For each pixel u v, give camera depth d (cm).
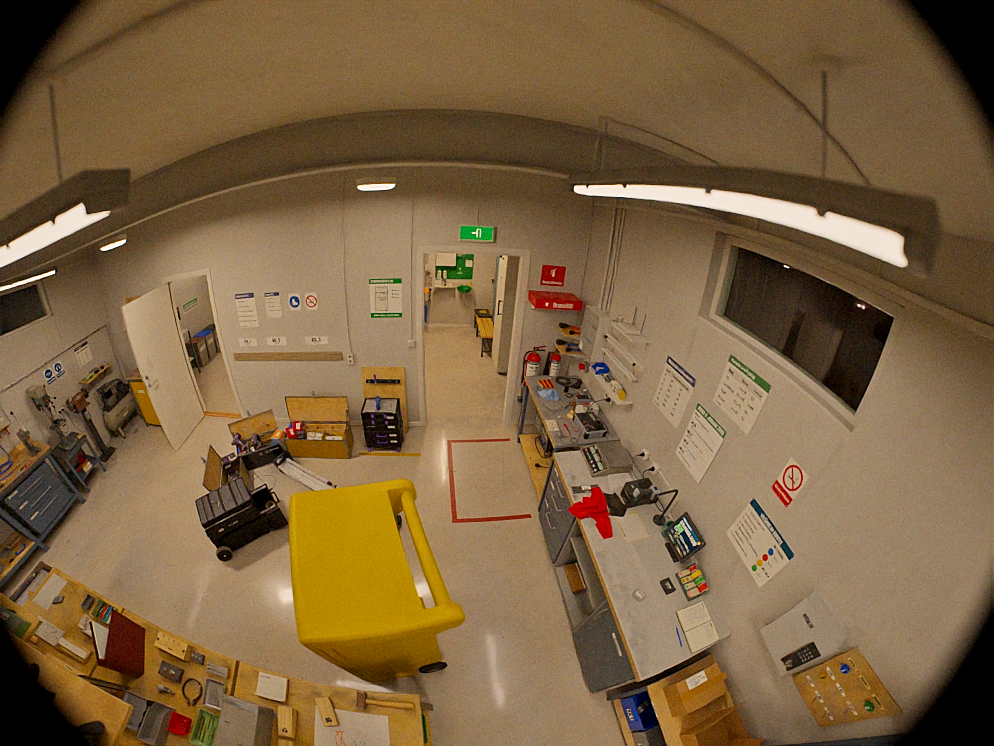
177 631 100.5
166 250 229.8
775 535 97.4
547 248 318.5
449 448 370.0
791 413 102.1
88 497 142.2
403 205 277.8
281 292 294.4
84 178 13.5
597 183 97.3
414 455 353.5
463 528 274.4
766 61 21.8
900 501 38.0
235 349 312.0
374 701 77.9
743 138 60.8
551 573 236.0
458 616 99.3
